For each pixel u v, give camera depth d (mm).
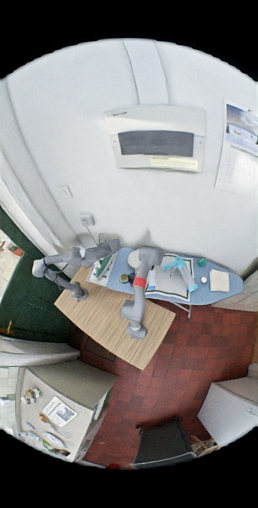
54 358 880
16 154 414
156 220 766
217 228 658
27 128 348
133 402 898
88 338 1441
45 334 1088
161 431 430
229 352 1020
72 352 1192
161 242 922
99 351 1333
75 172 605
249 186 376
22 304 851
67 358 1104
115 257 1014
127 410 826
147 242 967
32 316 952
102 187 663
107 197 715
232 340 1096
